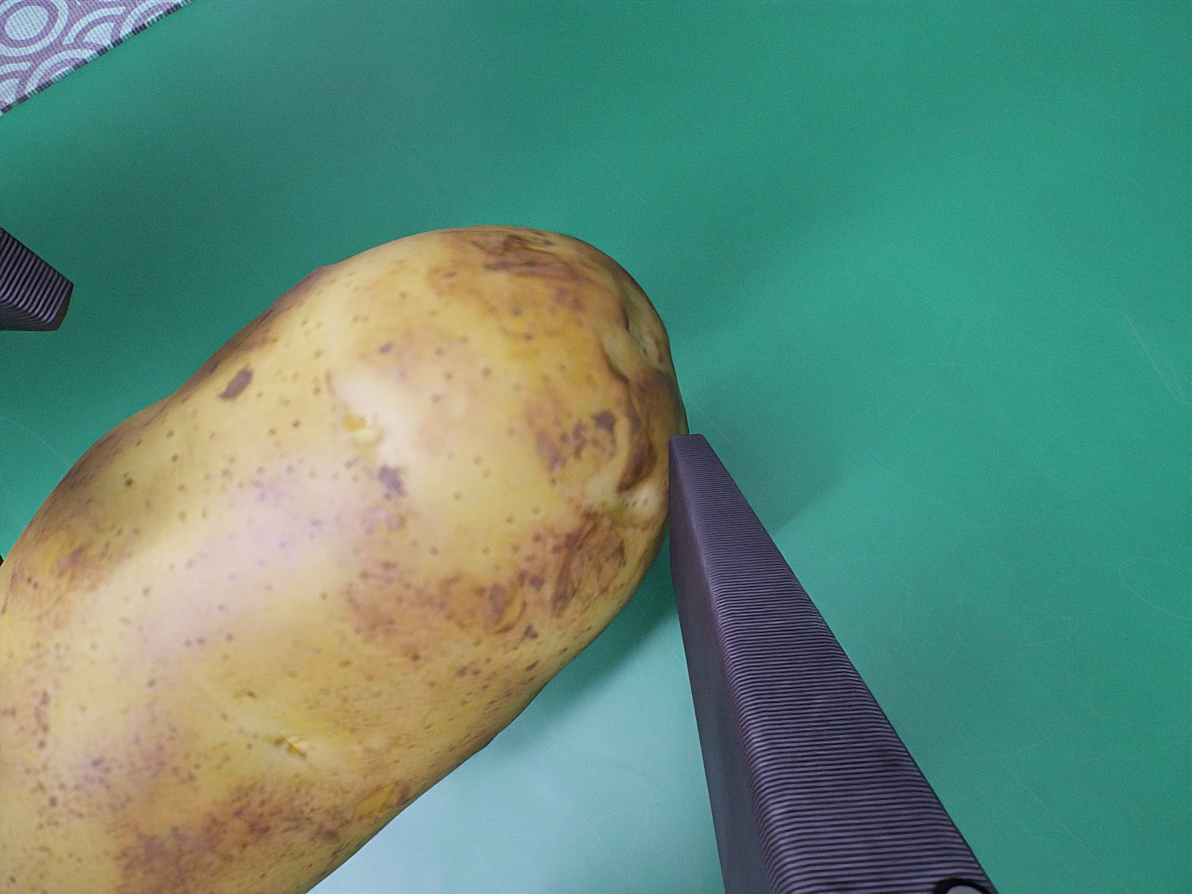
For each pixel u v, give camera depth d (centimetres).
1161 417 30.2
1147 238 32.7
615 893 25.9
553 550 8.5
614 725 27.6
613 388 8.7
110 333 33.6
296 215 35.1
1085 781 26.2
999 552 28.8
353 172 35.7
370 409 8.2
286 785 8.4
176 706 7.9
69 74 38.6
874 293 32.5
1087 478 29.6
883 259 33.0
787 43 36.9
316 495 7.9
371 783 9.0
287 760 8.4
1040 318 31.8
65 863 7.7
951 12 37.1
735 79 36.4
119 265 34.7
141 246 35.0
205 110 37.3
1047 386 30.8
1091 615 27.9
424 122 36.4
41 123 37.6
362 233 34.6
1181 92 35.0
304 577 7.9
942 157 34.5
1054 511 29.2
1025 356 31.3
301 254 34.4
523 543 8.3
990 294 32.2
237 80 37.8
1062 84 35.5
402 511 8.0
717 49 37.0
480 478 8.1
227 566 7.9
